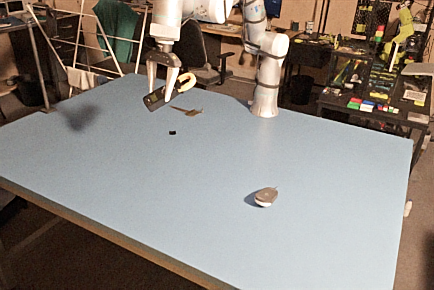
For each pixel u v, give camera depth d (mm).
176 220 1205
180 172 1447
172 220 1204
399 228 1211
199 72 3905
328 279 1019
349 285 1004
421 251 2348
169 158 1534
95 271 2115
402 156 1619
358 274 1038
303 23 4403
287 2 4386
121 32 2655
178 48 3750
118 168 1455
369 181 1441
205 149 1609
